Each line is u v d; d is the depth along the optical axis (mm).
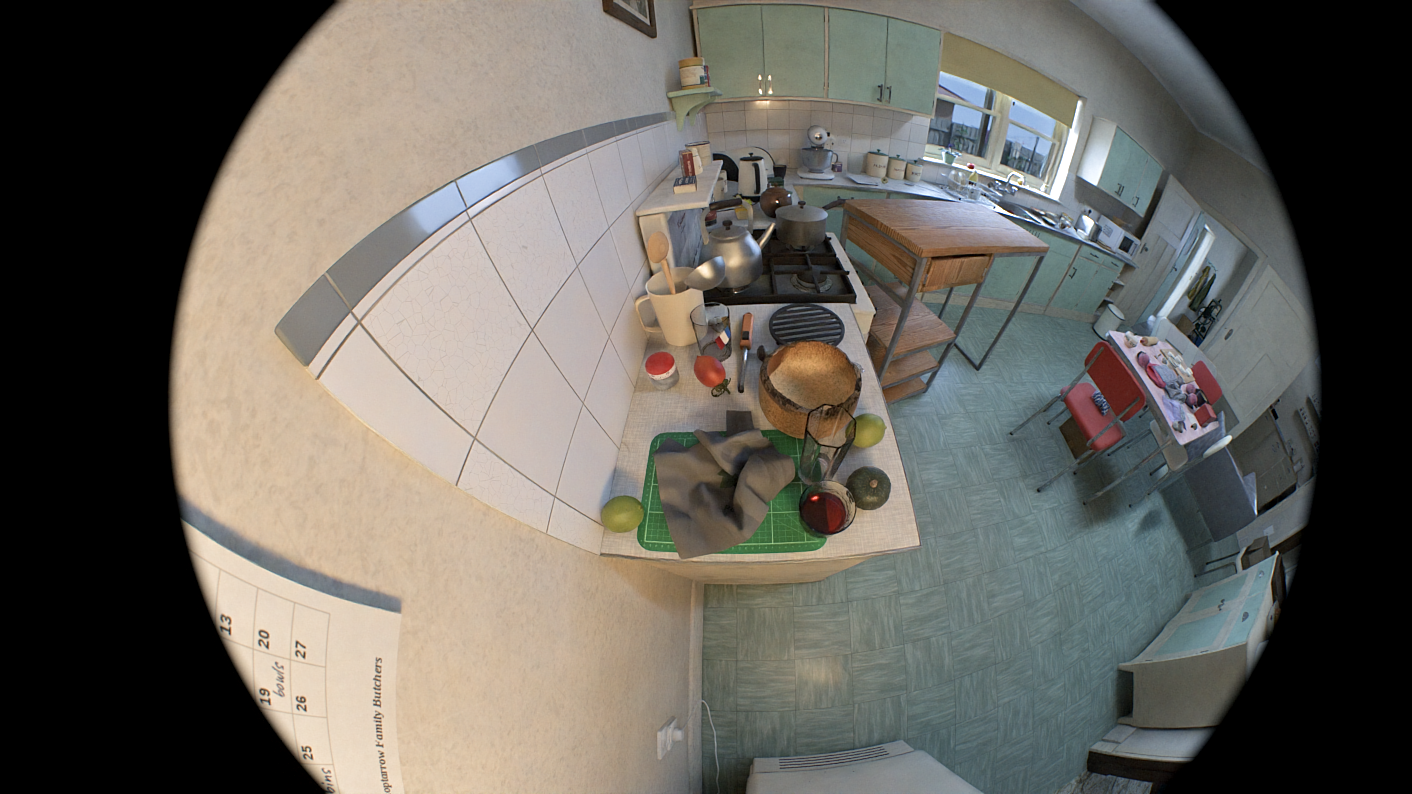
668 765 461
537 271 309
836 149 1715
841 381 576
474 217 195
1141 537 852
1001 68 919
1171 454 718
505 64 149
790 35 932
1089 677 528
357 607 69
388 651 76
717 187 1311
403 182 110
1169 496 904
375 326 116
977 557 1098
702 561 432
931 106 1170
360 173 68
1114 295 1807
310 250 52
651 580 656
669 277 543
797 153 1764
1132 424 1344
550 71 223
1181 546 647
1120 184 1015
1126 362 835
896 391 1626
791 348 565
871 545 424
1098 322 1957
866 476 444
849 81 1141
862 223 1109
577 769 197
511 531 261
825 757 633
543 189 289
